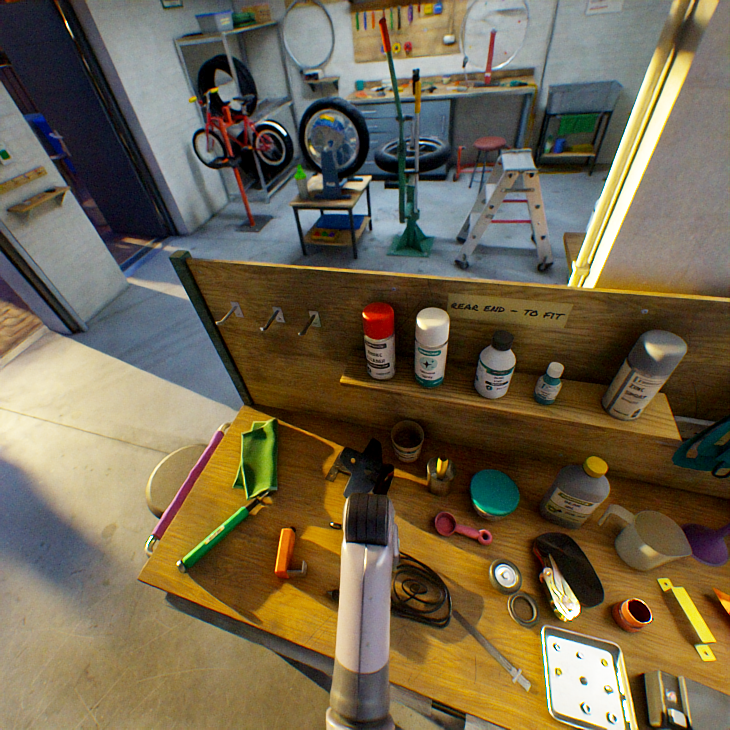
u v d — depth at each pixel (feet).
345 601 1.528
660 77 1.535
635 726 1.917
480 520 2.782
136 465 6.744
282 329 2.850
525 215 11.789
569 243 2.822
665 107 1.454
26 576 5.563
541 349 2.244
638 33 11.432
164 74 11.587
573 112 12.270
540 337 2.185
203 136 13.525
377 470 2.977
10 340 10.027
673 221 1.664
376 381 2.508
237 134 15.339
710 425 2.222
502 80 12.837
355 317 2.526
